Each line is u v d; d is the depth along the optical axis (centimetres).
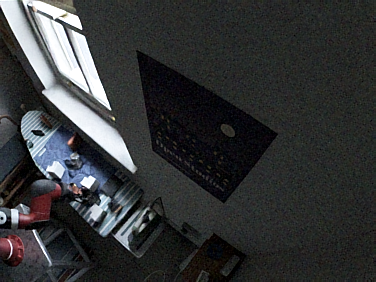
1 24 105.5
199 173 66.4
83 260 187.5
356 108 21.8
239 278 94.4
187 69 36.7
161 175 97.9
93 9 39.6
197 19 27.6
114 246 196.7
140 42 38.9
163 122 56.9
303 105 27.0
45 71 132.5
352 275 30.4
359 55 17.7
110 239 199.6
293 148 33.9
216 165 55.5
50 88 143.7
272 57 25.0
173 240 202.6
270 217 58.1
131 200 130.3
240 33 25.3
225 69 31.4
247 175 49.7
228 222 86.5
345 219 36.9
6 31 107.9
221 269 108.1
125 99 62.5
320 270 41.7
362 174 27.3
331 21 17.3
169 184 100.6
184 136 55.1
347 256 35.8
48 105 196.4
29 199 211.4
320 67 21.7
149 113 58.4
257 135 37.2
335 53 19.4
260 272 76.2
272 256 76.8
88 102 133.4
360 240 34.9
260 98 31.2
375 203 28.7
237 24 24.6
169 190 109.5
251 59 27.2
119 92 61.7
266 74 27.4
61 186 90.7
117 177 134.6
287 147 34.7
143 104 57.4
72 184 131.4
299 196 42.1
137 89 53.4
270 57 25.2
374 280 24.2
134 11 33.5
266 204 54.0
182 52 34.3
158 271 188.2
